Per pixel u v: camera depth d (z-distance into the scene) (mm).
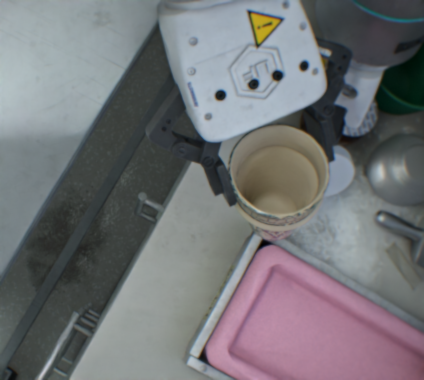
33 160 664
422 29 372
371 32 383
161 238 670
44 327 1527
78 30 682
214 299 648
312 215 442
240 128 390
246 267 630
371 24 374
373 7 356
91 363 654
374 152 645
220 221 672
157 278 665
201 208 673
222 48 356
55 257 1548
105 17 684
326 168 421
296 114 686
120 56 678
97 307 1533
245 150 453
